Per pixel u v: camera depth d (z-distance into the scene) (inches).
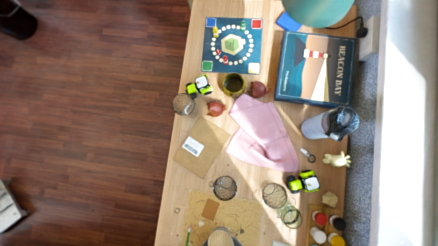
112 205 60.46
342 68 28.82
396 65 21.78
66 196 61.69
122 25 67.26
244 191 30.00
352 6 32.27
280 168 29.17
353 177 28.70
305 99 28.65
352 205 28.09
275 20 32.83
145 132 62.44
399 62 21.80
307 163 29.89
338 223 25.86
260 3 33.35
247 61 32.16
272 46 32.35
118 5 68.24
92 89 65.26
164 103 63.14
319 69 29.01
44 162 63.41
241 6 33.50
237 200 29.80
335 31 31.97
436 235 19.30
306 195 29.37
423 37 21.95
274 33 32.58
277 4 33.13
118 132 63.00
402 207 20.11
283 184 29.76
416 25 22.15
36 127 64.97
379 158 20.95
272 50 32.27
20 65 67.97
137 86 64.38
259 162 29.89
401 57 21.85
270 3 33.23
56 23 68.96
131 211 59.89
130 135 62.64
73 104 65.08
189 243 29.53
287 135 30.32
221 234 27.10
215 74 32.41
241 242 29.08
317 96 28.58
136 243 58.72
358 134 28.75
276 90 29.14
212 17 33.44
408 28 22.17
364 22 30.67
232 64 32.26
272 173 30.04
